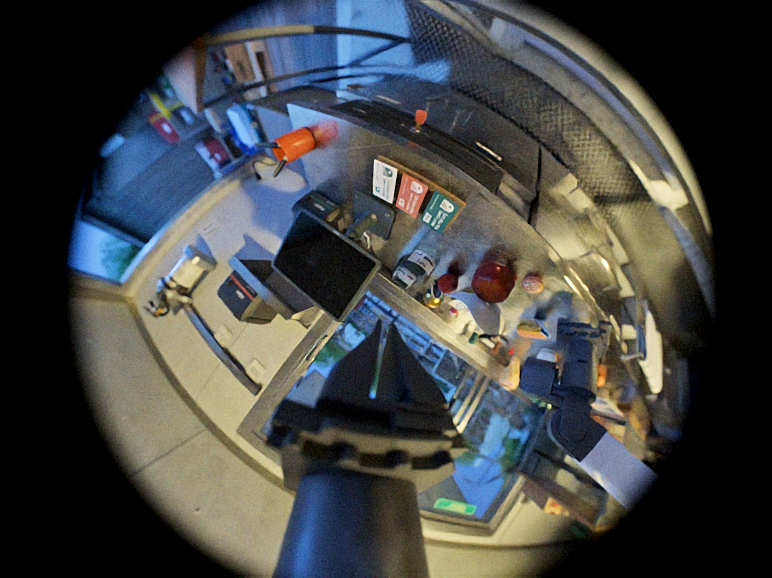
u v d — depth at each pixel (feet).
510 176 0.893
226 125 3.144
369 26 1.140
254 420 1.437
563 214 0.946
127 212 3.157
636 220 1.295
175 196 4.974
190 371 1.376
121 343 0.908
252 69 1.959
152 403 0.877
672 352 1.490
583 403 0.422
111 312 0.943
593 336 0.587
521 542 1.252
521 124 1.596
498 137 1.119
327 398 0.165
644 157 0.671
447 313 2.242
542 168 1.160
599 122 0.806
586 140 1.178
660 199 0.760
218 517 0.554
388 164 0.857
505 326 1.565
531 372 0.696
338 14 1.004
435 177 0.795
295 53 1.762
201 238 1.848
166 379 1.222
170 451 0.706
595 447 0.300
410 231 1.330
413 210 1.018
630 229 1.443
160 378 1.155
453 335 2.201
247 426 1.384
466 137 0.933
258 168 2.348
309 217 1.115
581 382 0.486
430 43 1.177
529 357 0.770
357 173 1.083
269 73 2.279
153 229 4.684
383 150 0.809
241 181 2.232
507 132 1.276
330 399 0.166
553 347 1.253
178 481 0.563
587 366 0.520
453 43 1.077
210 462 0.940
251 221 2.094
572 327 0.678
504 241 0.853
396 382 0.274
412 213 1.046
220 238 1.922
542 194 0.938
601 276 0.875
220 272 1.809
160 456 0.598
